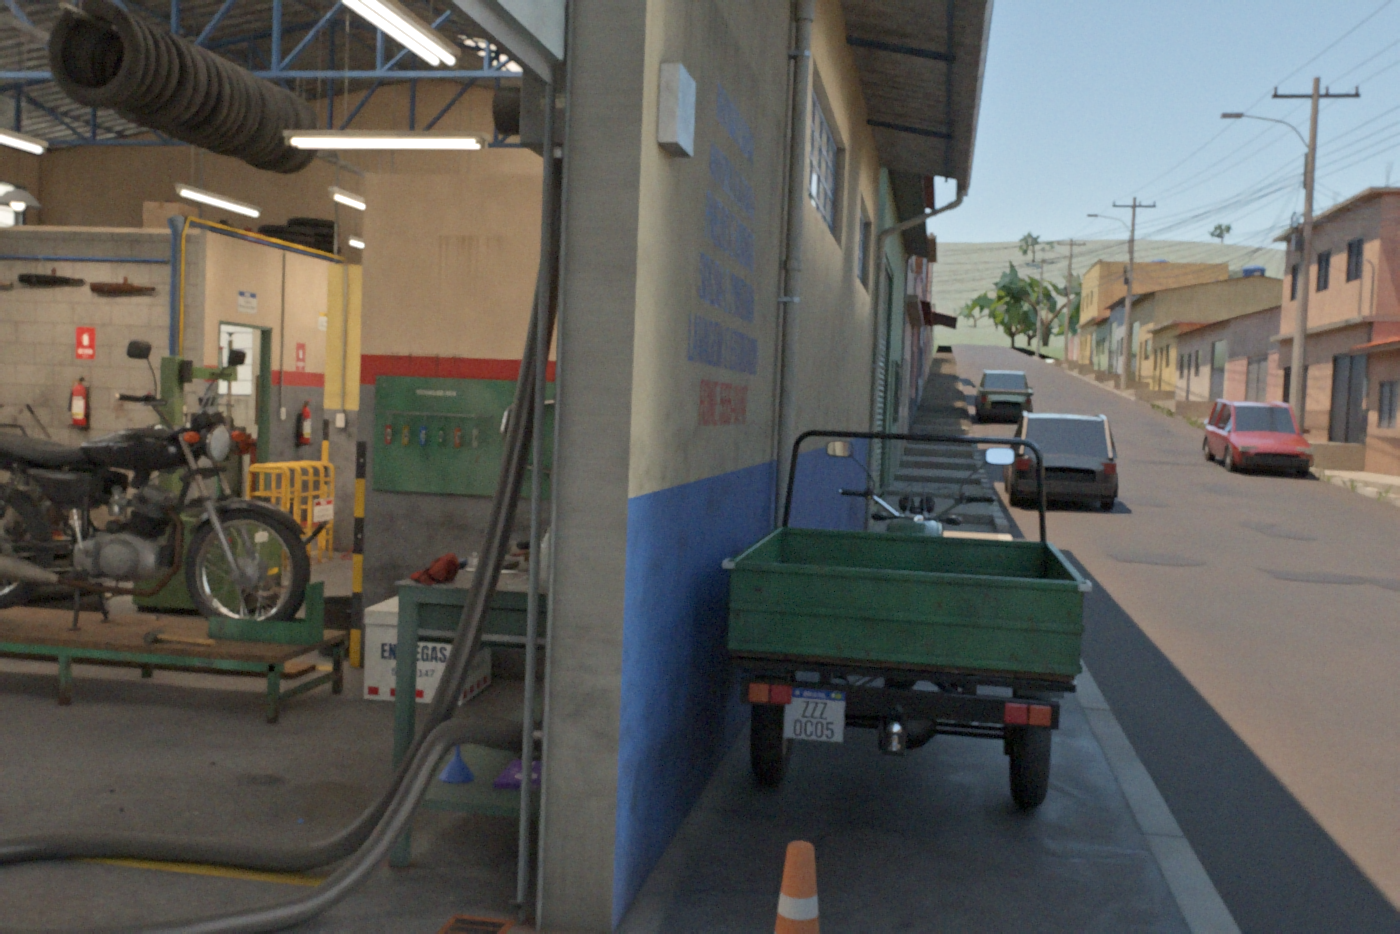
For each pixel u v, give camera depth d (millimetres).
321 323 14272
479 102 15212
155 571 5900
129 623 6106
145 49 7679
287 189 15686
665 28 3586
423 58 14352
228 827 4202
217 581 7939
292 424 13746
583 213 3412
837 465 10448
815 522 8775
